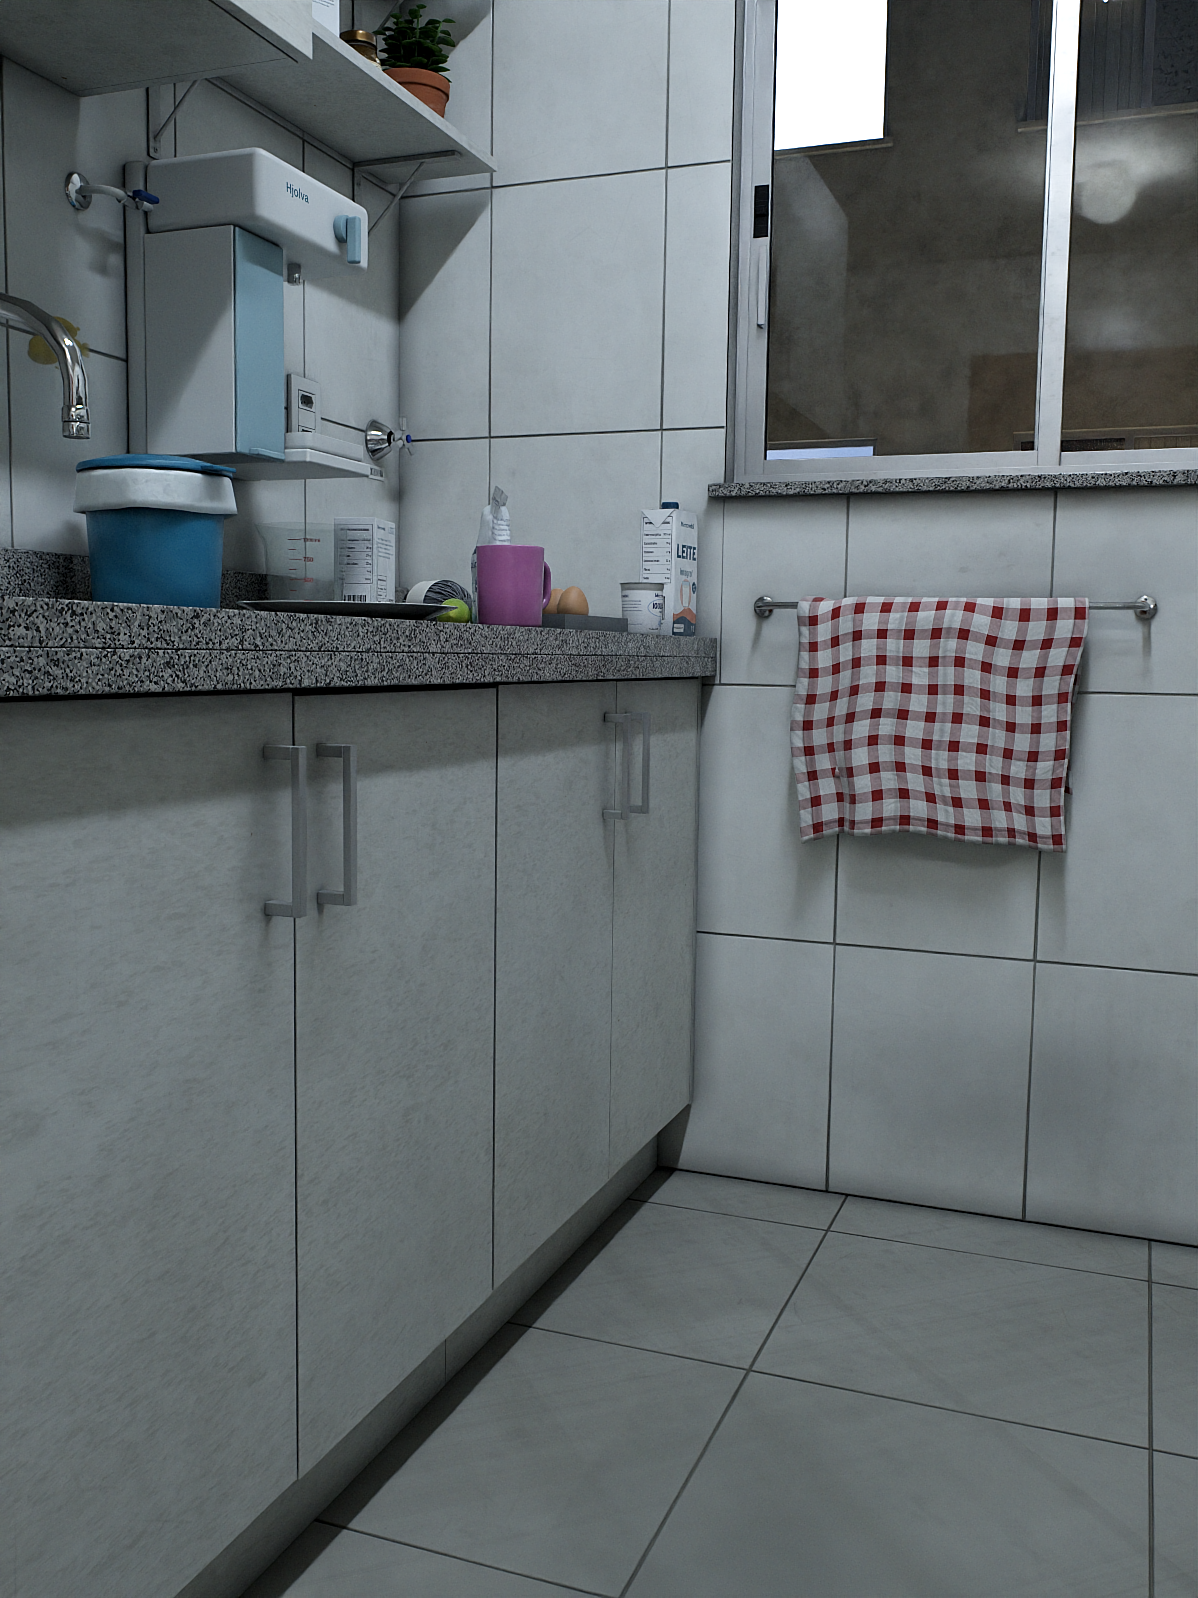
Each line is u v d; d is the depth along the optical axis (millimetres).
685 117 2209
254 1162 1164
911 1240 2089
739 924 2288
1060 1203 2144
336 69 1892
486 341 2360
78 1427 981
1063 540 2064
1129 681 2048
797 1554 1353
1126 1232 2113
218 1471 1138
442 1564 1330
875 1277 1962
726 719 2267
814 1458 1517
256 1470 1189
